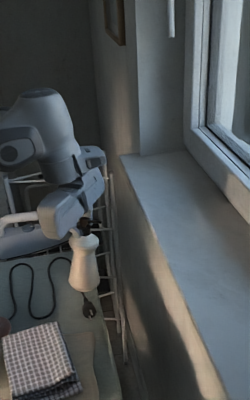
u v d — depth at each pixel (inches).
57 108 30.09
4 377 38.33
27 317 44.43
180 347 40.78
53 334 38.12
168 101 43.19
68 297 46.16
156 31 39.57
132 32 41.19
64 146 31.39
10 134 29.89
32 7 72.37
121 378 76.30
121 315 71.78
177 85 42.38
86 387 36.29
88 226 36.75
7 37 74.65
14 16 72.94
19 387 34.45
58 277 49.25
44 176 33.23
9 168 31.03
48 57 76.85
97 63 72.30
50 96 29.74
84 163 32.45
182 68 41.52
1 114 32.87
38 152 30.74
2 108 34.21
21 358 36.57
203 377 34.01
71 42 75.73
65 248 82.75
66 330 42.16
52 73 78.39
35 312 44.89
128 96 48.30
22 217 53.26
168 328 45.23
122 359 79.77
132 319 77.08
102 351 39.36
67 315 43.89
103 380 36.71
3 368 39.21
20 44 75.39
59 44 75.78
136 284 64.91
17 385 34.58
